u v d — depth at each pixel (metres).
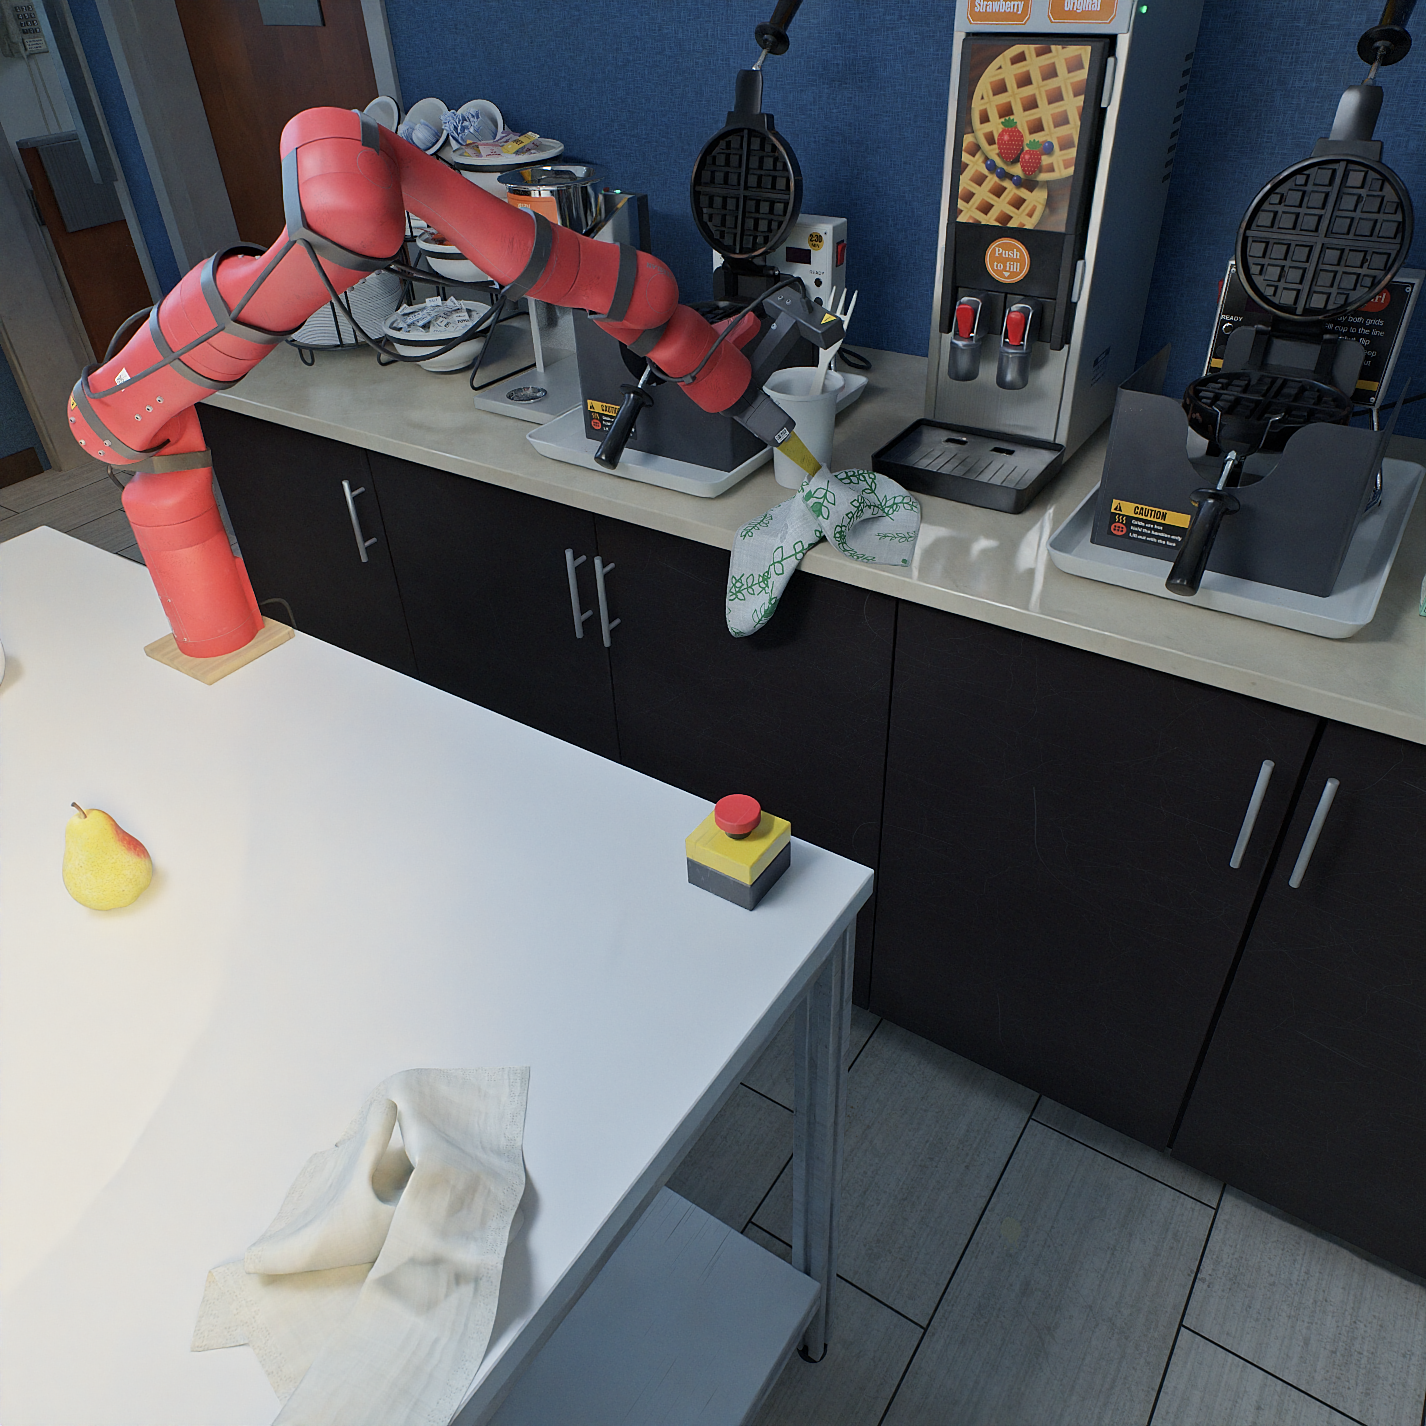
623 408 1.525
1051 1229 1.646
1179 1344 1.510
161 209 2.940
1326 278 1.278
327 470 1.927
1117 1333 1.524
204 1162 0.789
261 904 0.993
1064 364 1.468
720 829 0.968
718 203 1.628
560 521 1.655
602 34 1.980
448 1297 0.686
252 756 1.170
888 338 1.970
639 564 1.606
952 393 1.578
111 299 4.013
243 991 0.913
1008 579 1.312
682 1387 1.276
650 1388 1.277
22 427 4.009
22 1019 0.900
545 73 2.087
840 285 1.707
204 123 2.902
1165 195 1.553
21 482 4.045
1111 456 1.280
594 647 1.763
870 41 1.730
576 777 1.119
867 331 1.986
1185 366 1.714
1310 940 1.295
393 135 0.907
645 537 1.571
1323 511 1.181
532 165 1.878
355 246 0.888
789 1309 1.341
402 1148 0.789
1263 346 1.372
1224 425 1.251
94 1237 0.747
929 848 1.571
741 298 1.710
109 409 1.101
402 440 1.737
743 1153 1.766
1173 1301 1.556
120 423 1.108
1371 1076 1.345
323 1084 0.837
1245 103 1.500
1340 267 1.277
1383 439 1.147
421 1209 0.688
